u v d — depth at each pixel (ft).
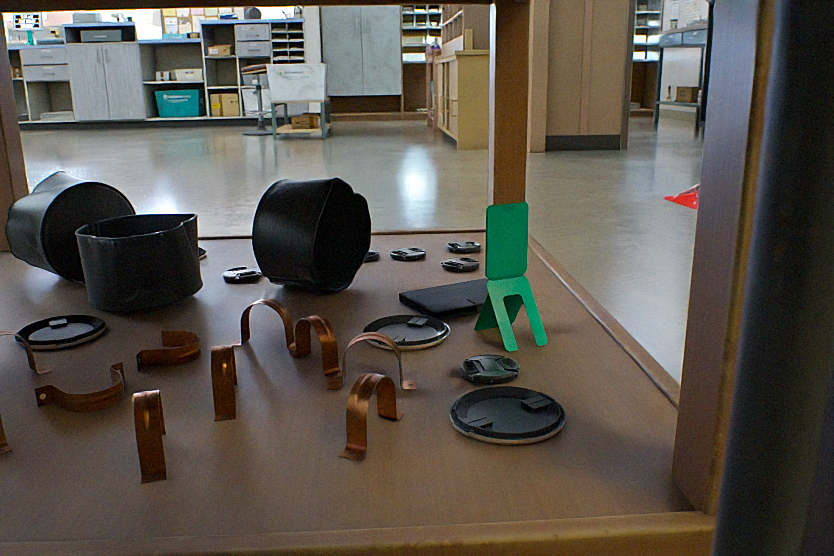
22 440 1.967
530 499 1.670
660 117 27.097
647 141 17.281
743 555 0.600
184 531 1.564
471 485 1.732
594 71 14.913
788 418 0.553
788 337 0.539
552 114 15.106
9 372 2.436
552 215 8.227
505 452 1.883
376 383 1.906
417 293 3.142
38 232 3.273
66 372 2.433
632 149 15.440
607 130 15.272
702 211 1.538
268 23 24.607
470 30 15.094
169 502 1.673
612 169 12.183
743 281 1.410
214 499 1.685
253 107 25.064
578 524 1.541
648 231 7.330
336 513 1.627
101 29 25.391
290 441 1.955
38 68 24.561
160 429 1.790
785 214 0.520
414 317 2.884
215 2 4.012
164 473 1.792
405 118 27.069
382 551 1.483
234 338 2.740
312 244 3.059
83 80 24.249
